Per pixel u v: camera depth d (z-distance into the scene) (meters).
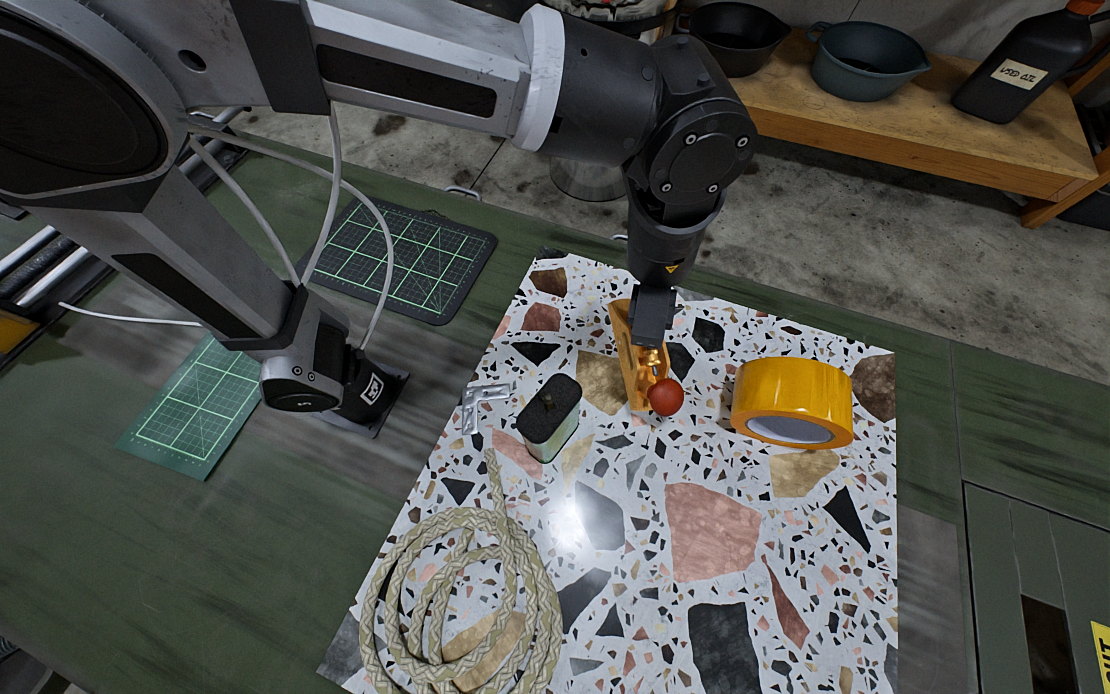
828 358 0.505
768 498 0.427
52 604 0.385
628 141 0.184
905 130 1.233
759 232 1.319
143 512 0.424
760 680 0.355
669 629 0.373
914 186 1.419
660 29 0.944
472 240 0.597
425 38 0.142
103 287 0.562
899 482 0.436
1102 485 0.434
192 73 0.132
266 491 0.433
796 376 0.376
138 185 0.172
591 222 1.343
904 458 0.448
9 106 0.116
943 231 1.319
